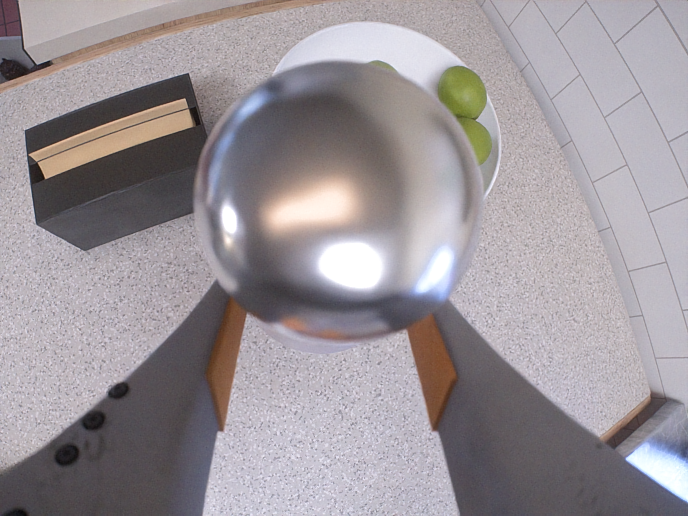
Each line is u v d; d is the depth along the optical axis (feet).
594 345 1.682
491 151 1.488
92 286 1.320
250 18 1.659
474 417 0.188
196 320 0.233
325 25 1.726
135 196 1.123
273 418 1.363
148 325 1.338
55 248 1.313
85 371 1.258
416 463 1.427
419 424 1.458
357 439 1.404
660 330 1.641
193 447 0.169
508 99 1.850
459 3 1.935
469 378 0.208
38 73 1.413
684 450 1.509
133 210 1.206
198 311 0.241
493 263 1.649
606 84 1.513
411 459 1.426
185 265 1.404
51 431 1.185
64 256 1.315
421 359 0.270
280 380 1.394
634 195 1.590
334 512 1.334
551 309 1.667
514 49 1.952
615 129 1.565
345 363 1.450
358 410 1.426
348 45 1.520
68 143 1.028
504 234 1.687
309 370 1.421
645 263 1.640
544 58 1.788
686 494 1.467
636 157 1.510
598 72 1.526
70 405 1.221
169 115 1.137
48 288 1.281
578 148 1.819
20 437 1.152
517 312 1.629
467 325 0.250
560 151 1.855
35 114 1.381
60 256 1.312
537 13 1.694
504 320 1.609
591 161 1.770
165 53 1.546
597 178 1.771
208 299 0.254
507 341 1.594
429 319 0.259
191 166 1.114
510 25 1.898
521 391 0.200
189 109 1.220
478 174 0.164
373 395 1.447
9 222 1.286
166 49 1.550
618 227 1.741
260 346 1.403
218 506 1.260
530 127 1.843
